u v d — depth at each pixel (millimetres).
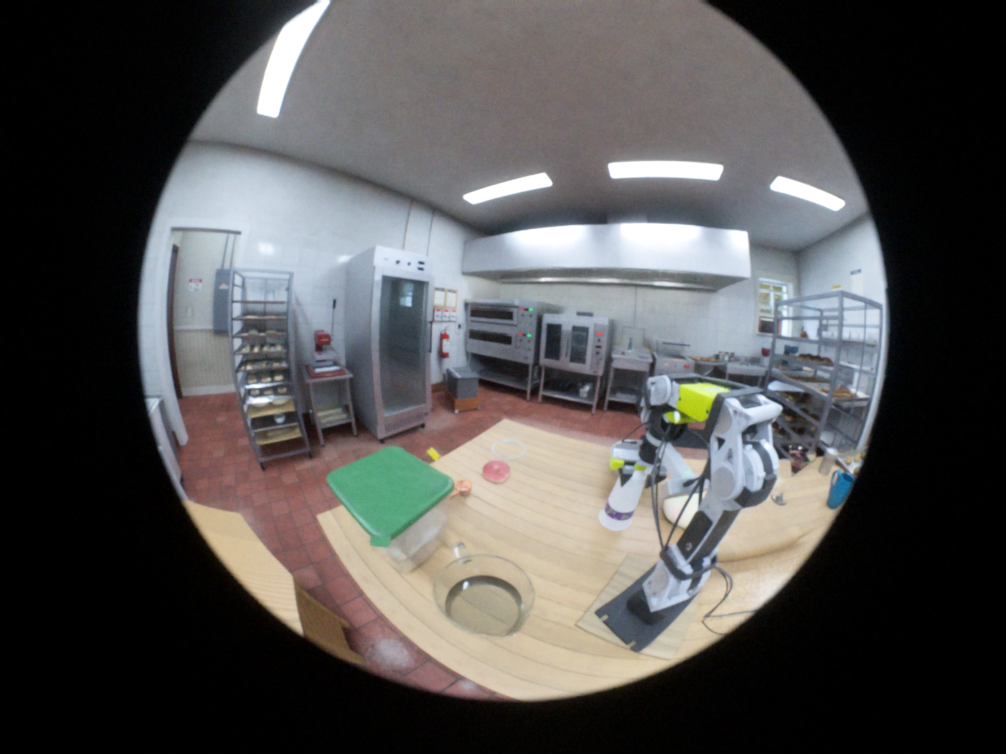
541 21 401
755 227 1752
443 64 707
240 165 611
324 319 1887
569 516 415
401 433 2074
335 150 1313
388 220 2434
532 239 3035
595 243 2581
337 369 1668
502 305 3585
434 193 2604
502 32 493
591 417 2867
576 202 2697
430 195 2653
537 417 2871
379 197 2238
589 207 2782
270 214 1129
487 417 2777
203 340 990
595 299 3838
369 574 175
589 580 220
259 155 759
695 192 1709
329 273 1882
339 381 2062
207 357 1045
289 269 1459
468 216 3449
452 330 3730
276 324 1388
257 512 405
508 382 3658
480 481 548
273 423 996
